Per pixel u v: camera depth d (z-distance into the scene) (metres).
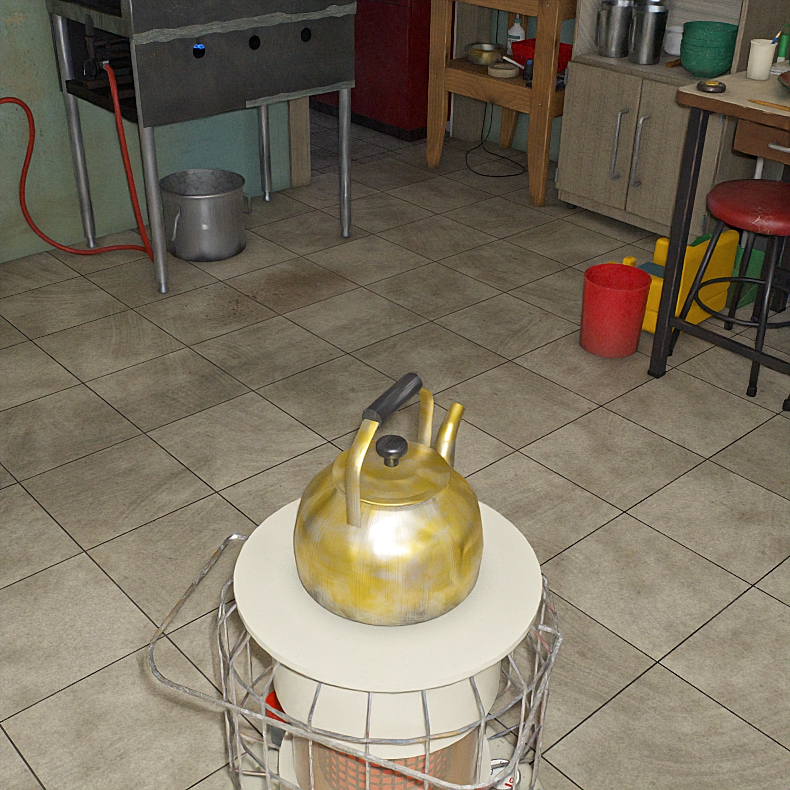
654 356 2.563
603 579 1.913
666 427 2.381
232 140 3.532
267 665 1.709
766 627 1.808
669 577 1.921
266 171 3.595
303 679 1.042
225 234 3.148
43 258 3.175
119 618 1.800
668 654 1.747
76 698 1.639
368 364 2.619
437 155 3.970
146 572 1.907
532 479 2.190
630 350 2.672
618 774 1.529
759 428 2.385
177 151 3.403
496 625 1.023
